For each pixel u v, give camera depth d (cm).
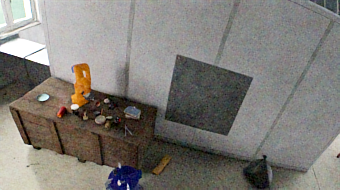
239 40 210.3
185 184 248.3
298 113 268.5
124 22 192.5
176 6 187.5
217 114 263.4
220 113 262.7
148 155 260.5
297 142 300.4
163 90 240.9
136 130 209.0
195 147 298.4
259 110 263.1
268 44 213.8
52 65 213.7
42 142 194.2
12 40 230.0
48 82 207.6
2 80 235.4
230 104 255.1
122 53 211.3
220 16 195.4
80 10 181.7
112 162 213.8
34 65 222.2
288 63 227.1
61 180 188.8
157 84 235.8
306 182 325.4
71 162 208.4
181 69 225.4
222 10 192.2
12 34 232.5
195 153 294.6
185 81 234.3
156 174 241.4
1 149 182.6
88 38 198.8
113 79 229.1
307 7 192.8
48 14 180.6
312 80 240.6
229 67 227.4
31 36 265.3
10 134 198.9
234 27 202.3
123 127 204.9
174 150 284.2
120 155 206.7
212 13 193.4
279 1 189.1
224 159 305.9
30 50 229.9
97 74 224.1
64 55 207.7
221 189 262.0
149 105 252.8
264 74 234.0
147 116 231.2
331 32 207.7
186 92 242.9
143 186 224.1
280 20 199.7
